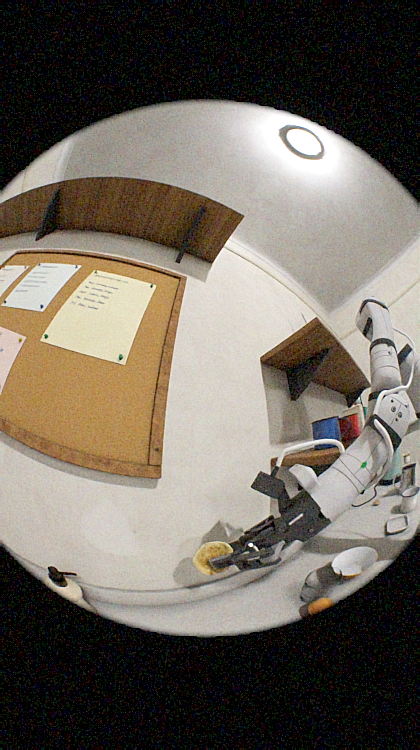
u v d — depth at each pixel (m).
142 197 0.325
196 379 0.335
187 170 0.536
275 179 0.531
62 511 0.101
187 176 0.595
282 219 0.901
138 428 0.228
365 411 0.502
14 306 0.156
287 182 0.524
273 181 0.557
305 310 1.122
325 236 0.909
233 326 0.480
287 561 0.157
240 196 0.766
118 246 0.423
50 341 0.198
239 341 0.460
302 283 1.529
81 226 0.359
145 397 0.256
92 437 0.185
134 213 0.386
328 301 1.684
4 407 0.105
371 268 0.959
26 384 0.149
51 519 0.077
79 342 0.231
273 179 0.537
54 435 0.152
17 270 0.165
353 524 0.176
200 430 0.289
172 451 0.248
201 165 0.492
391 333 0.159
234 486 0.261
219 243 0.547
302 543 0.209
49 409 0.163
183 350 0.353
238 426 0.331
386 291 0.918
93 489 0.154
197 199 0.361
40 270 0.218
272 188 0.628
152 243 0.525
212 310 0.468
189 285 0.478
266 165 0.414
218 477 0.258
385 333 0.166
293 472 0.148
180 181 0.638
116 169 0.373
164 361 0.294
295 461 0.263
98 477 0.169
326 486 0.114
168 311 0.365
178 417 0.281
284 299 0.919
